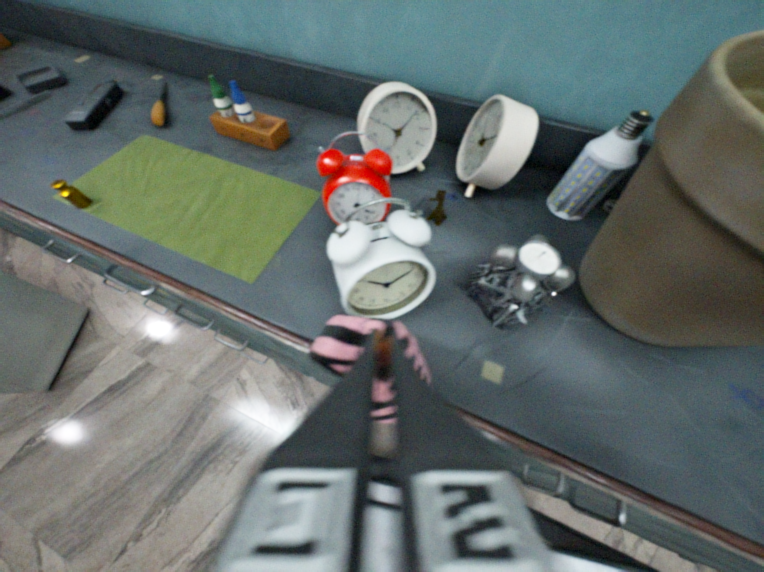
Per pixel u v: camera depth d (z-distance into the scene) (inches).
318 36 17.34
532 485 17.61
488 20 13.58
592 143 12.99
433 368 11.41
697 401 10.84
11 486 37.92
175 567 34.00
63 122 19.95
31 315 40.98
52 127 19.64
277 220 15.34
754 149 5.77
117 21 22.21
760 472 9.69
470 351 11.78
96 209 15.67
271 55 19.39
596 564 10.31
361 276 9.19
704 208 6.78
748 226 6.16
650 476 9.62
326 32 16.97
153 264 13.89
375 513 11.01
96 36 24.01
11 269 55.39
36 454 39.78
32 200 16.06
